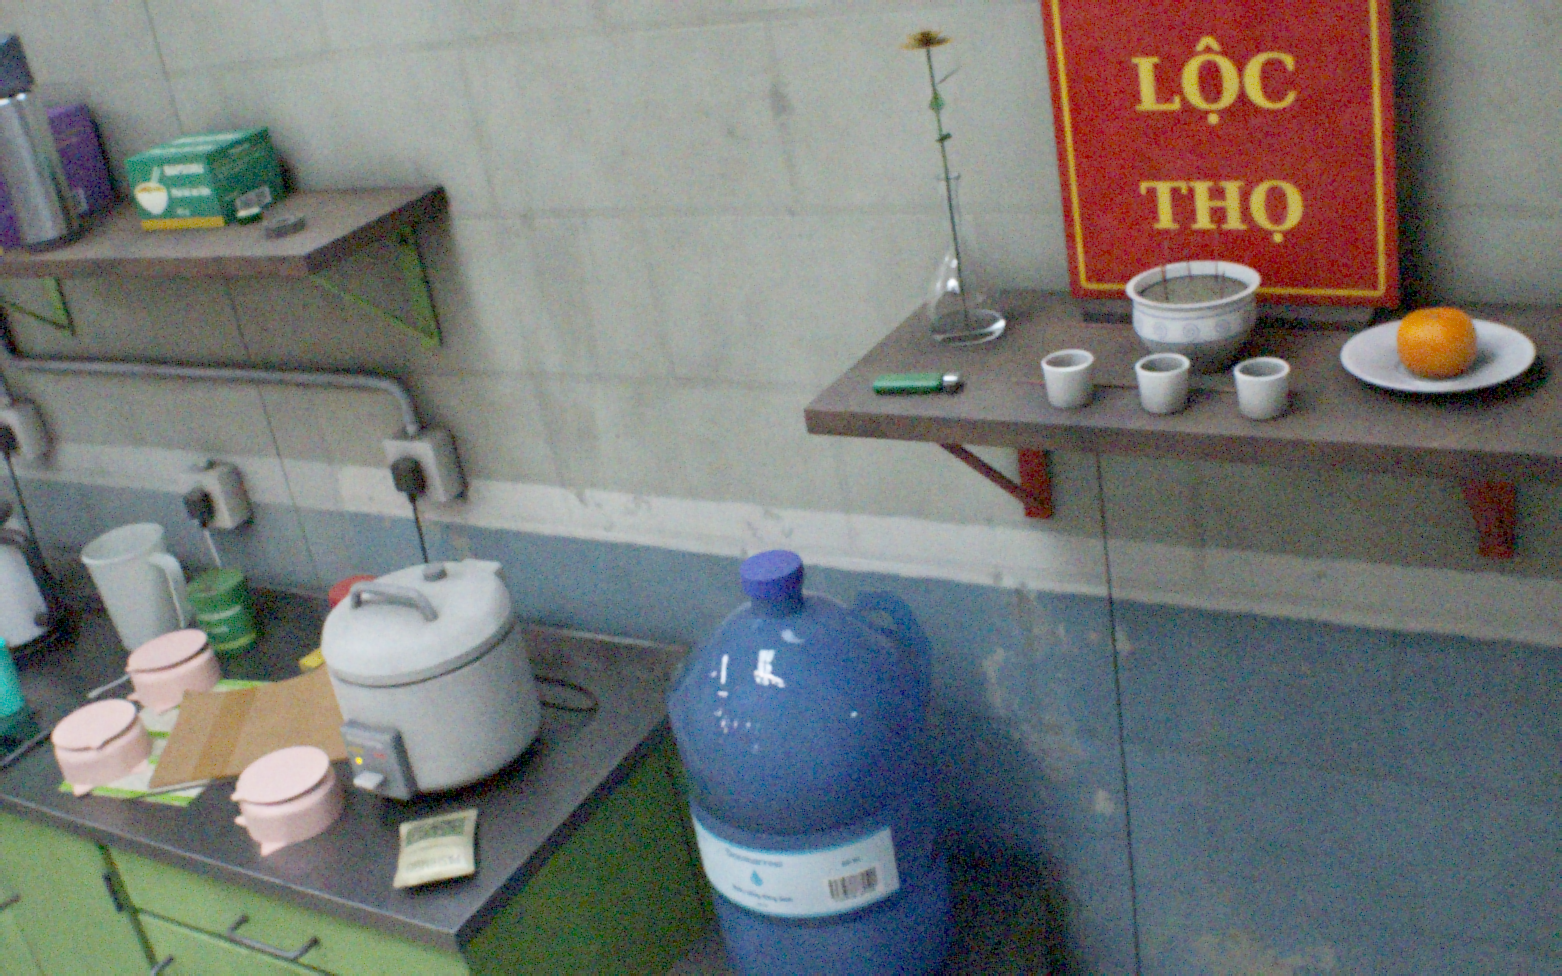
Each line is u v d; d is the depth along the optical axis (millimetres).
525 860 1806
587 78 1760
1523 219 1360
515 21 1770
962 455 1547
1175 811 1827
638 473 1985
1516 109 1322
